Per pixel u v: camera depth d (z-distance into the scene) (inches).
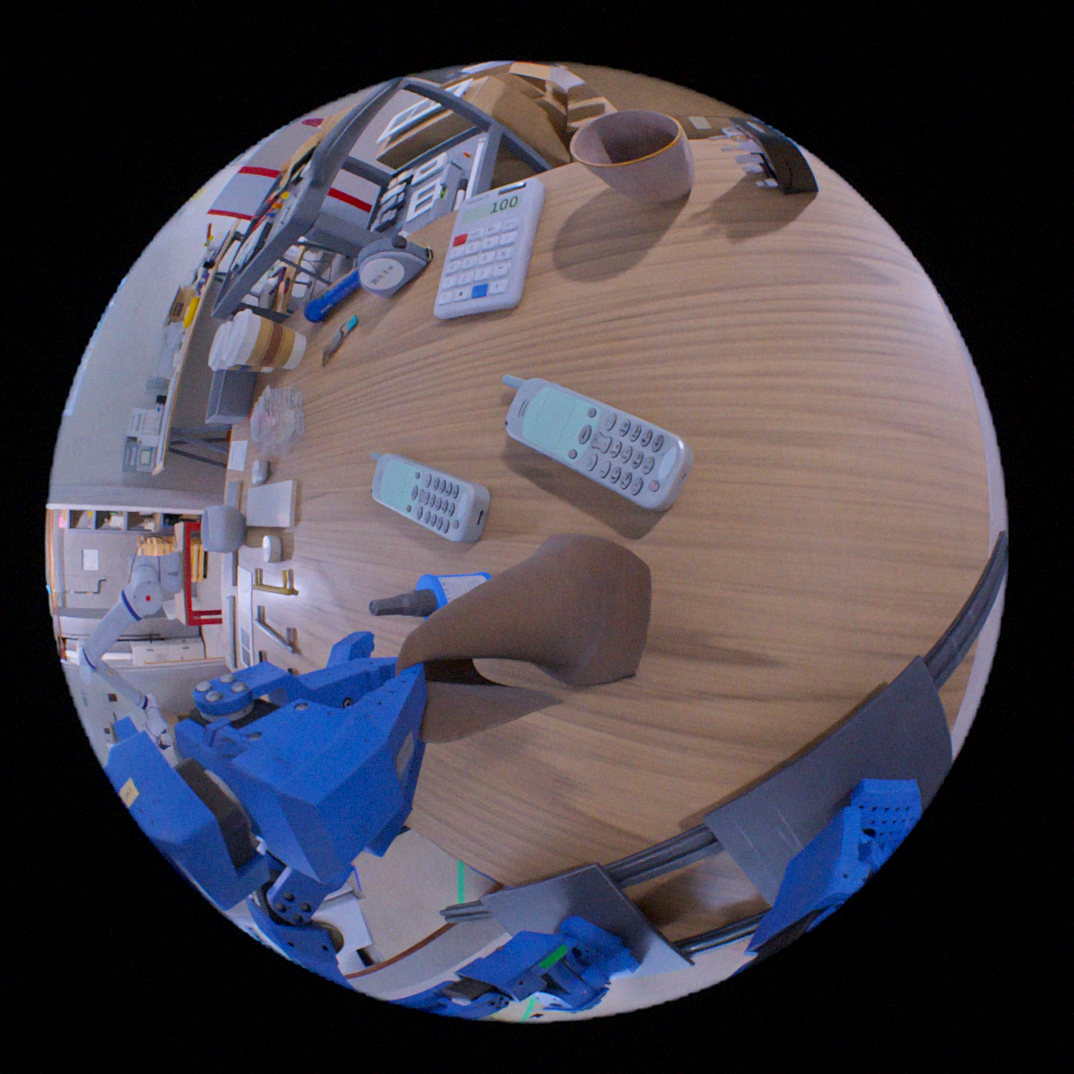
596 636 10.35
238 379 26.37
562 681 10.78
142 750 2.28
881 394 7.14
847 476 7.81
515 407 11.96
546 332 12.50
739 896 8.21
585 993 7.40
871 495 7.46
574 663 9.85
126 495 62.03
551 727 12.15
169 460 70.99
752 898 7.94
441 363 15.14
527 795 12.58
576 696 11.71
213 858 2.22
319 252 90.36
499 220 12.91
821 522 8.20
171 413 53.00
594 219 11.46
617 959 8.46
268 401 25.48
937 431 6.21
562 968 8.20
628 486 10.02
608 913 9.50
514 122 31.06
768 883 7.01
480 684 9.33
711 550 9.73
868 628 7.42
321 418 20.35
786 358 8.52
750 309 8.95
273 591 22.63
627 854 10.46
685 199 9.62
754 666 8.99
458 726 7.09
